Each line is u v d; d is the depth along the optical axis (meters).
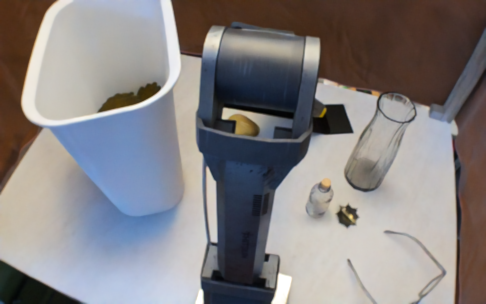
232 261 0.345
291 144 0.245
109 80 0.649
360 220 0.633
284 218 0.634
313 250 0.599
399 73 0.764
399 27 0.675
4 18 0.543
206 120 0.261
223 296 0.401
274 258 0.401
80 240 0.593
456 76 0.710
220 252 0.346
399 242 0.607
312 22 0.722
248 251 0.328
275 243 0.606
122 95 0.653
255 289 0.377
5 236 0.583
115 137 0.403
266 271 0.387
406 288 0.556
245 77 0.247
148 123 0.403
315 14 0.705
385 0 0.630
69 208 0.629
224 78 0.249
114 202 0.563
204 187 0.383
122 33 0.585
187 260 0.583
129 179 0.493
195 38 0.849
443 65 0.700
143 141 0.426
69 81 0.515
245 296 0.386
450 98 0.741
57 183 0.659
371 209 0.647
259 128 0.730
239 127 0.719
